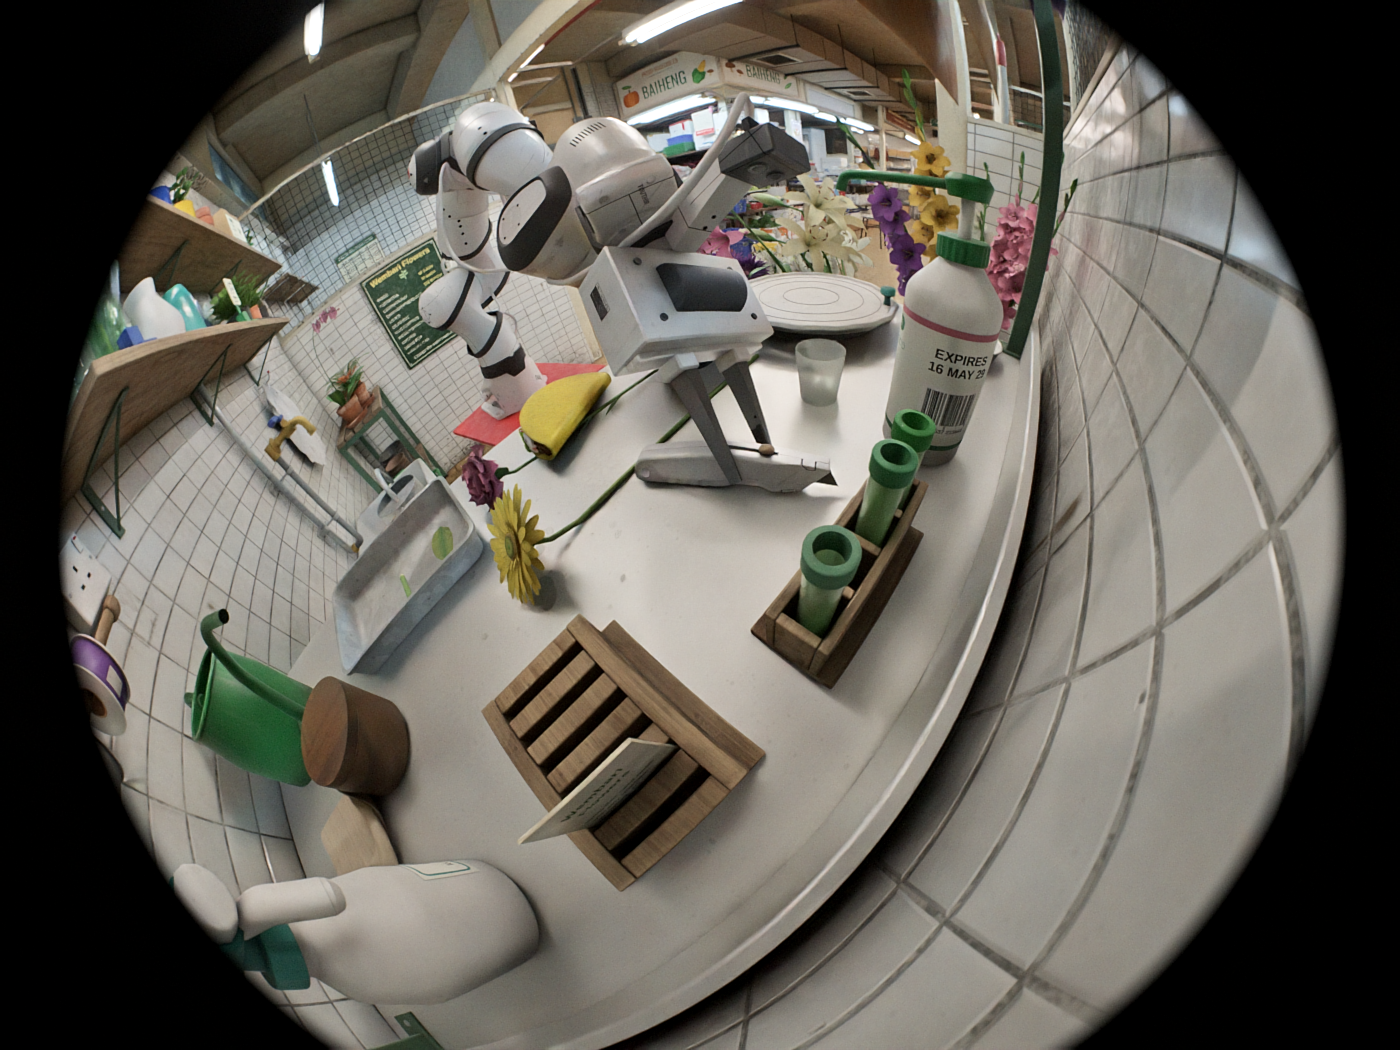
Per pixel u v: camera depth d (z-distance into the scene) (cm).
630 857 11.6
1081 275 18.9
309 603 45.9
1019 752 8.7
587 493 31.2
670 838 12.1
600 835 12.4
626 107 261.2
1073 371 20.3
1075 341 20.6
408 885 7.1
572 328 212.0
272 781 14.1
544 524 29.9
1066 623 10.6
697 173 13.0
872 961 5.3
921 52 7.2
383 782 15.3
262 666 15.8
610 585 25.2
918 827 11.6
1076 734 6.1
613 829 12.6
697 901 12.3
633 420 36.7
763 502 27.4
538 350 202.7
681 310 21.2
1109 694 5.5
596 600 24.6
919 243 39.2
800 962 7.9
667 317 20.4
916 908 6.5
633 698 16.4
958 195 11.8
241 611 24.7
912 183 13.7
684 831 12.3
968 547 21.9
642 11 88.0
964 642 13.6
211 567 20.5
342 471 104.5
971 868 6.1
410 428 159.3
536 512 31.0
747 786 16.1
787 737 17.4
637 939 10.8
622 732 15.5
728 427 33.4
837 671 18.4
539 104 205.2
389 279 110.0
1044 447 25.1
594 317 22.1
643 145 19.3
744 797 15.8
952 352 18.4
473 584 27.3
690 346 23.4
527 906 11.4
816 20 111.8
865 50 166.2
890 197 35.2
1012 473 19.8
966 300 15.7
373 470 149.4
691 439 33.2
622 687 16.8
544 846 14.7
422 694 21.5
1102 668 6.6
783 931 7.5
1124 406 9.9
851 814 11.5
